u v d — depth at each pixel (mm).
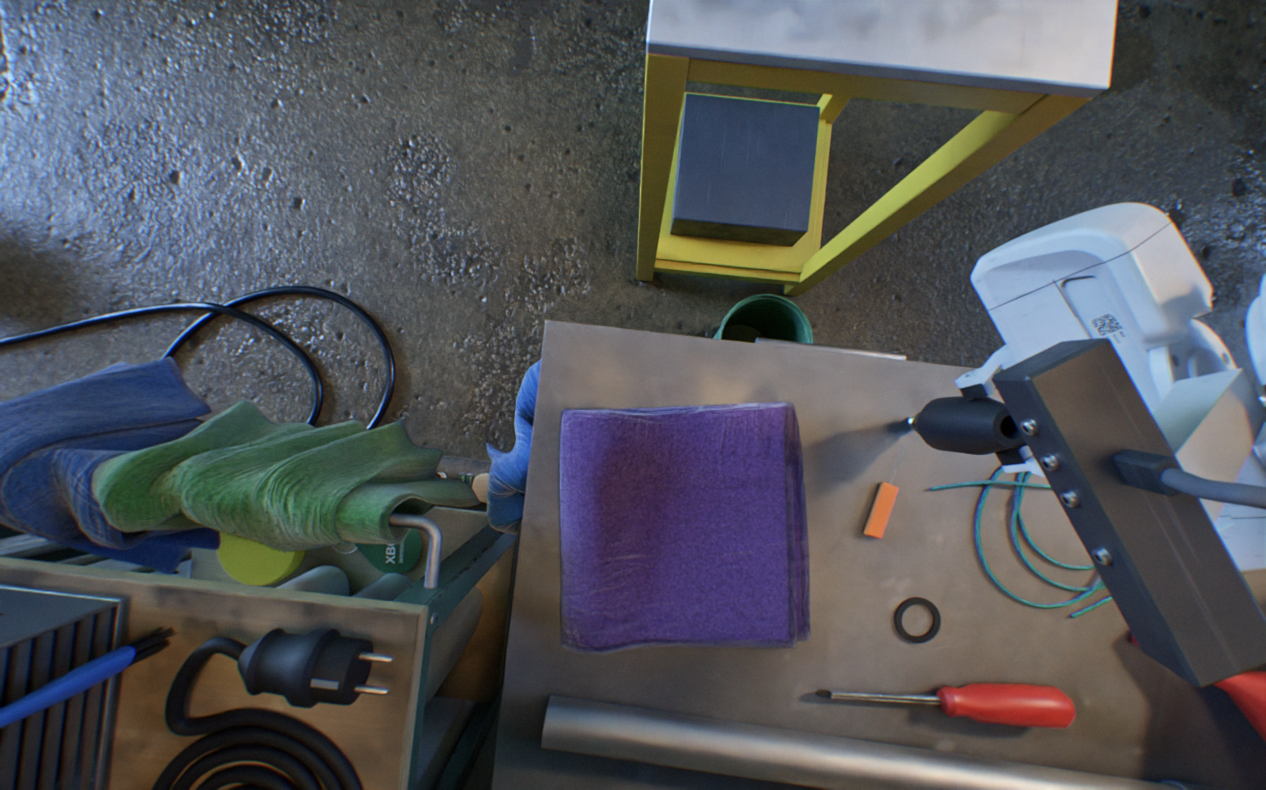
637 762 444
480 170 1302
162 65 1305
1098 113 1304
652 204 804
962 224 1301
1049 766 443
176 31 1307
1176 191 1302
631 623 429
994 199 1301
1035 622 445
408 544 663
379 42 1306
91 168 1303
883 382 447
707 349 447
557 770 444
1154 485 173
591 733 409
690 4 452
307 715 345
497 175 1303
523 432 531
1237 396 220
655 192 759
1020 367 204
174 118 1304
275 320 1299
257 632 345
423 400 1297
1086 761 443
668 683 444
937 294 1299
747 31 452
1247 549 261
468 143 1303
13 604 313
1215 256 1300
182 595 345
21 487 376
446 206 1301
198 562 665
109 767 344
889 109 1303
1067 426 189
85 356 1299
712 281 1299
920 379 447
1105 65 451
